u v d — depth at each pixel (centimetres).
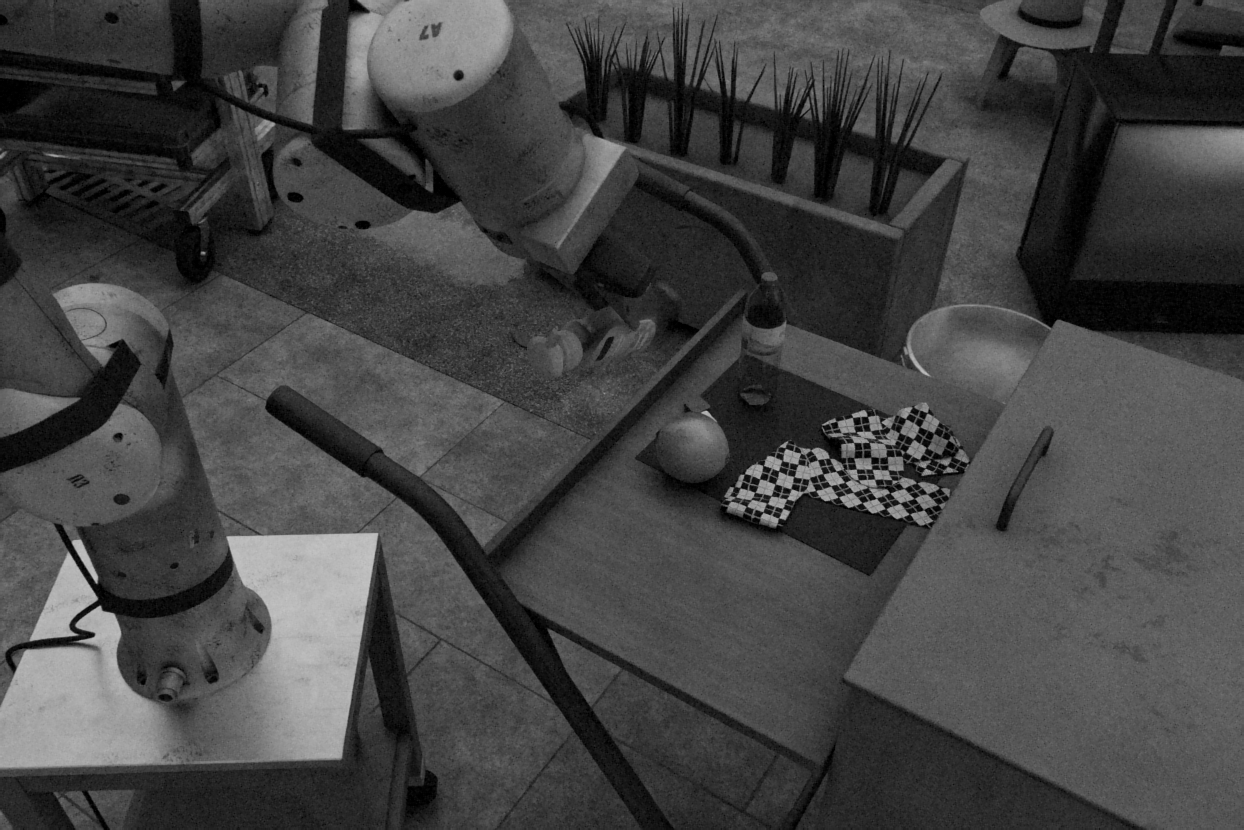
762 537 120.5
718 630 111.0
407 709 152.1
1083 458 110.1
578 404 239.7
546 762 175.1
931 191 225.8
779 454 128.4
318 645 121.0
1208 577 98.7
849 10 405.9
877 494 125.0
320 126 70.1
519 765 174.6
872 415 133.0
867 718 92.2
